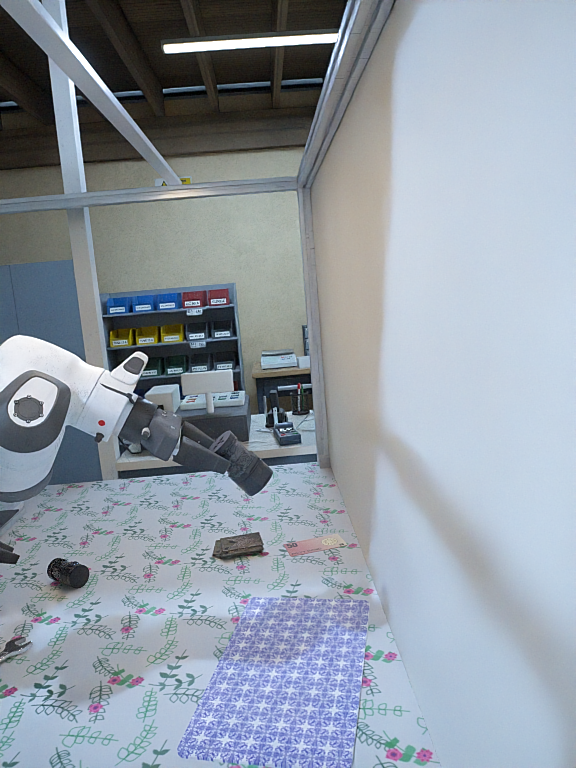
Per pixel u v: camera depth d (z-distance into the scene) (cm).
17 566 137.5
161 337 425.3
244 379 461.5
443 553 63.1
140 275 458.3
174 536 148.5
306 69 420.9
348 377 130.4
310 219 184.8
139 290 460.1
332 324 153.6
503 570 45.7
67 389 72.0
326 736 77.7
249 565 129.8
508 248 39.8
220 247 458.1
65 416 70.7
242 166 449.1
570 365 32.8
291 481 183.6
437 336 58.7
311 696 85.8
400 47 62.5
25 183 442.7
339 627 102.8
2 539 154.4
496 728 50.0
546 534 37.6
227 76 422.4
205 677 92.6
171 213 452.0
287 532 145.7
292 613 108.5
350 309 118.2
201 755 76.0
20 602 120.4
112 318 449.9
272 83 401.5
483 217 43.8
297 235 459.6
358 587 116.7
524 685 43.1
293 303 467.9
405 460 78.6
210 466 78.7
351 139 99.2
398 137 67.1
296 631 102.6
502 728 48.5
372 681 88.6
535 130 34.3
